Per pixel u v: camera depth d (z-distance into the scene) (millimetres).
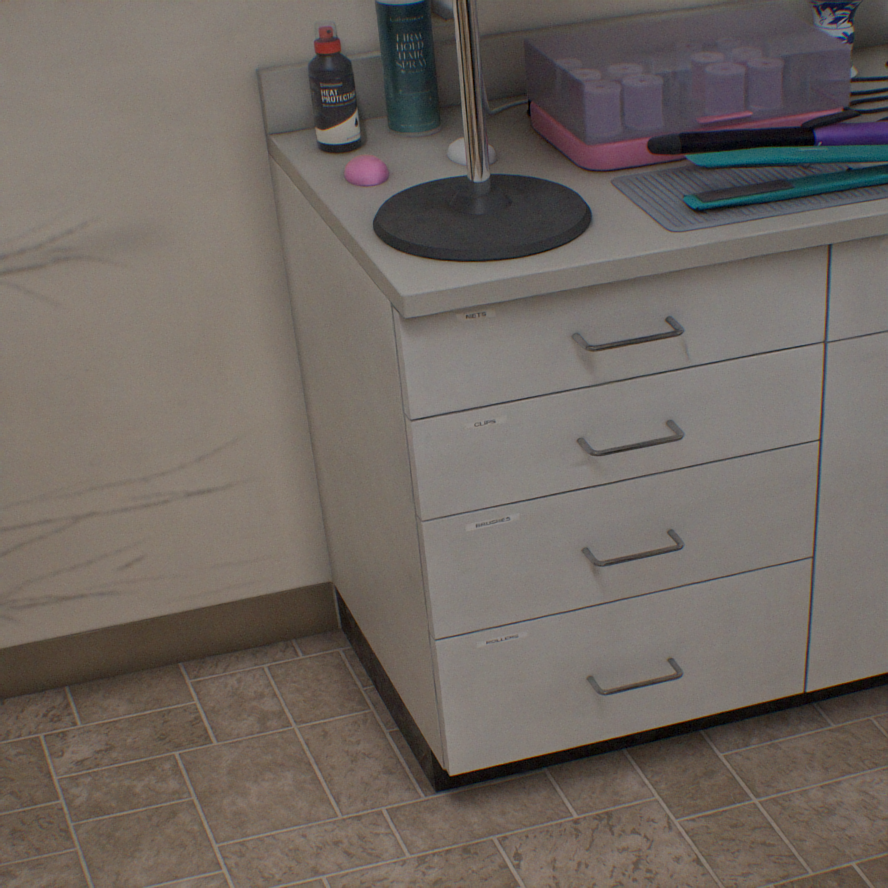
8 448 2424
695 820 2374
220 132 2245
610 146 2072
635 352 2020
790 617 2333
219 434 2504
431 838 2376
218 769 2512
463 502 2076
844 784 2412
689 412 2090
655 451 2110
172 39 2156
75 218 2259
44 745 2572
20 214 2234
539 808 2412
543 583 2180
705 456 2135
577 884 2290
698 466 2142
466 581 2145
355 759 2514
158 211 2285
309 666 2691
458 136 2208
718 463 2147
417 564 2148
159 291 2351
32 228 2250
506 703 2280
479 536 2111
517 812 2408
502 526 2112
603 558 2184
